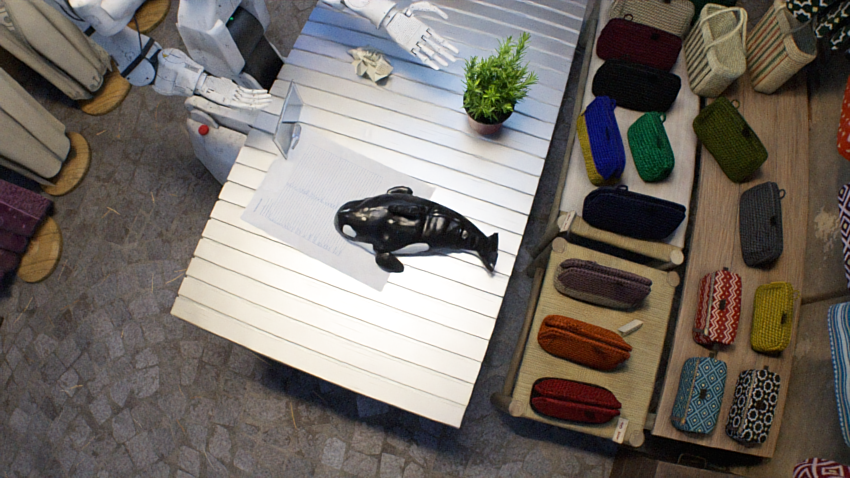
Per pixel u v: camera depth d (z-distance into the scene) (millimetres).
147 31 2302
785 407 1501
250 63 1319
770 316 1357
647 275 1500
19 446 1795
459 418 1147
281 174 1311
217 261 1255
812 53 1377
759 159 1418
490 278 1230
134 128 2175
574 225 1547
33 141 1779
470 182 1294
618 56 1626
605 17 1745
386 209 1184
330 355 1190
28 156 1785
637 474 1510
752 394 1284
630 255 1973
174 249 2018
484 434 1812
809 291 1483
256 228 1275
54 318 1950
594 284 1360
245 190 1302
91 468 1778
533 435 1807
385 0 1125
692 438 1363
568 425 1397
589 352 1322
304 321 1212
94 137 2173
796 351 1541
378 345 1195
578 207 1558
